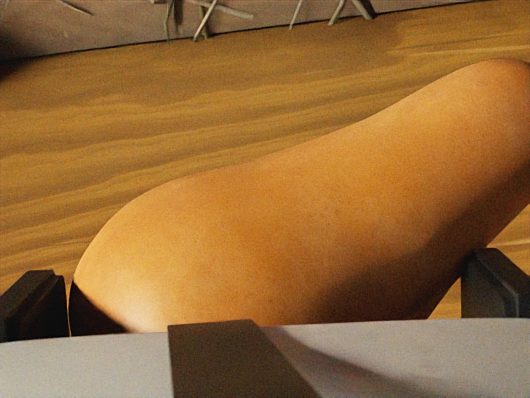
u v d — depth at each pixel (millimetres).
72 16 513
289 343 120
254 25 516
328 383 101
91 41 524
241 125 465
